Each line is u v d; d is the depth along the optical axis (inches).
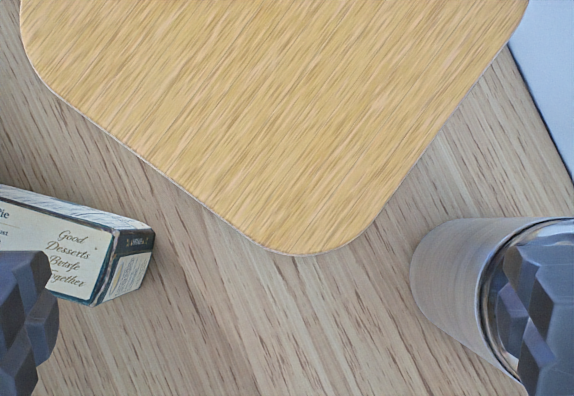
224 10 6.10
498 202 14.29
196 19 6.10
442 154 14.33
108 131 6.05
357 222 6.03
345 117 6.07
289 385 14.05
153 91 6.06
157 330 14.07
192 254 14.15
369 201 6.04
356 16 6.12
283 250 6.01
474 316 9.29
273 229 6.02
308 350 14.09
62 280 10.66
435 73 6.10
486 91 14.40
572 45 12.24
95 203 14.18
